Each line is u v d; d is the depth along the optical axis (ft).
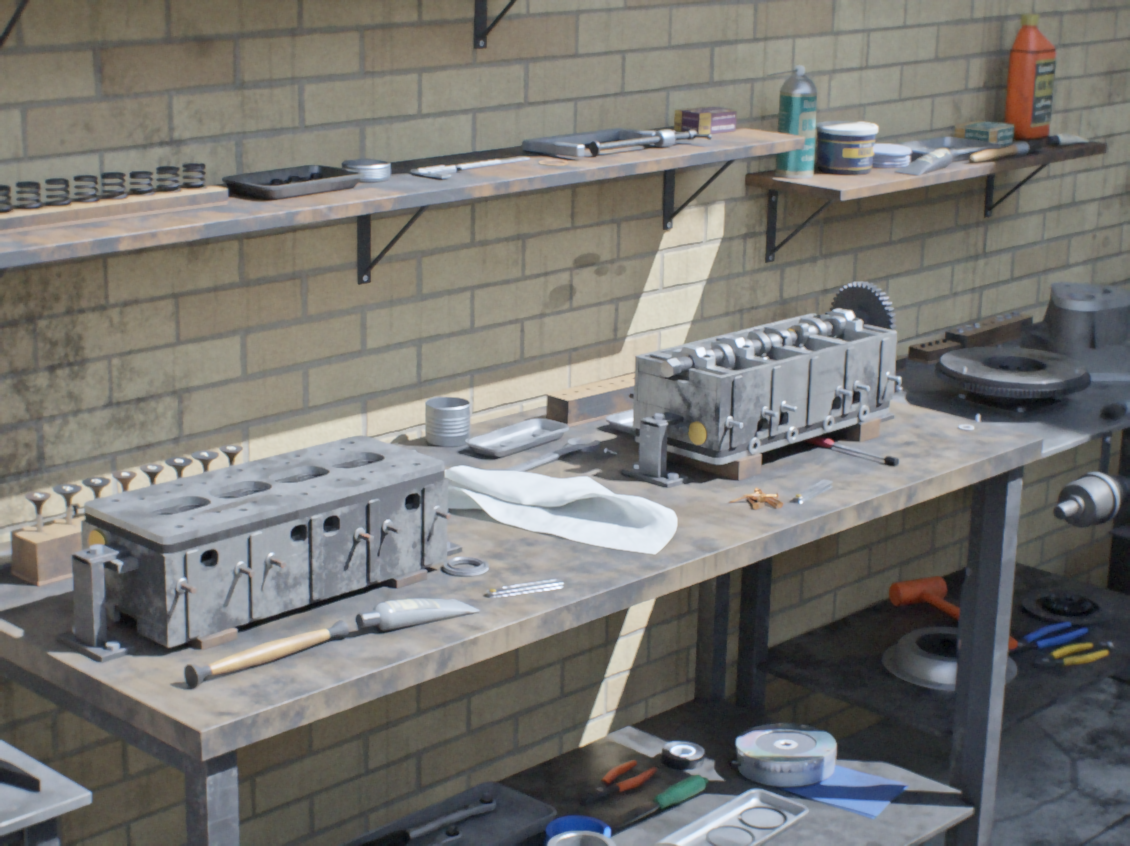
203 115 9.154
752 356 9.977
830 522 9.405
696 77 11.459
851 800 11.137
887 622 13.317
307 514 7.937
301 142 9.577
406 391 10.382
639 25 11.042
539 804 10.833
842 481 9.832
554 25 10.589
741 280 12.119
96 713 7.580
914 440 10.521
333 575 8.100
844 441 10.477
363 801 10.774
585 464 10.007
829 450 10.319
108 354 9.058
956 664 12.347
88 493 9.136
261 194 8.897
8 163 8.511
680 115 11.149
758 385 9.799
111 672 7.459
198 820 7.230
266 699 7.259
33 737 9.198
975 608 11.363
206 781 7.150
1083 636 13.157
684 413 9.790
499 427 10.588
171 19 8.930
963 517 14.442
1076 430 11.719
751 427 9.828
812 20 12.086
